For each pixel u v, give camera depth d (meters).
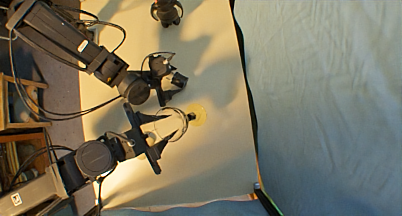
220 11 0.654
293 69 0.310
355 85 0.167
